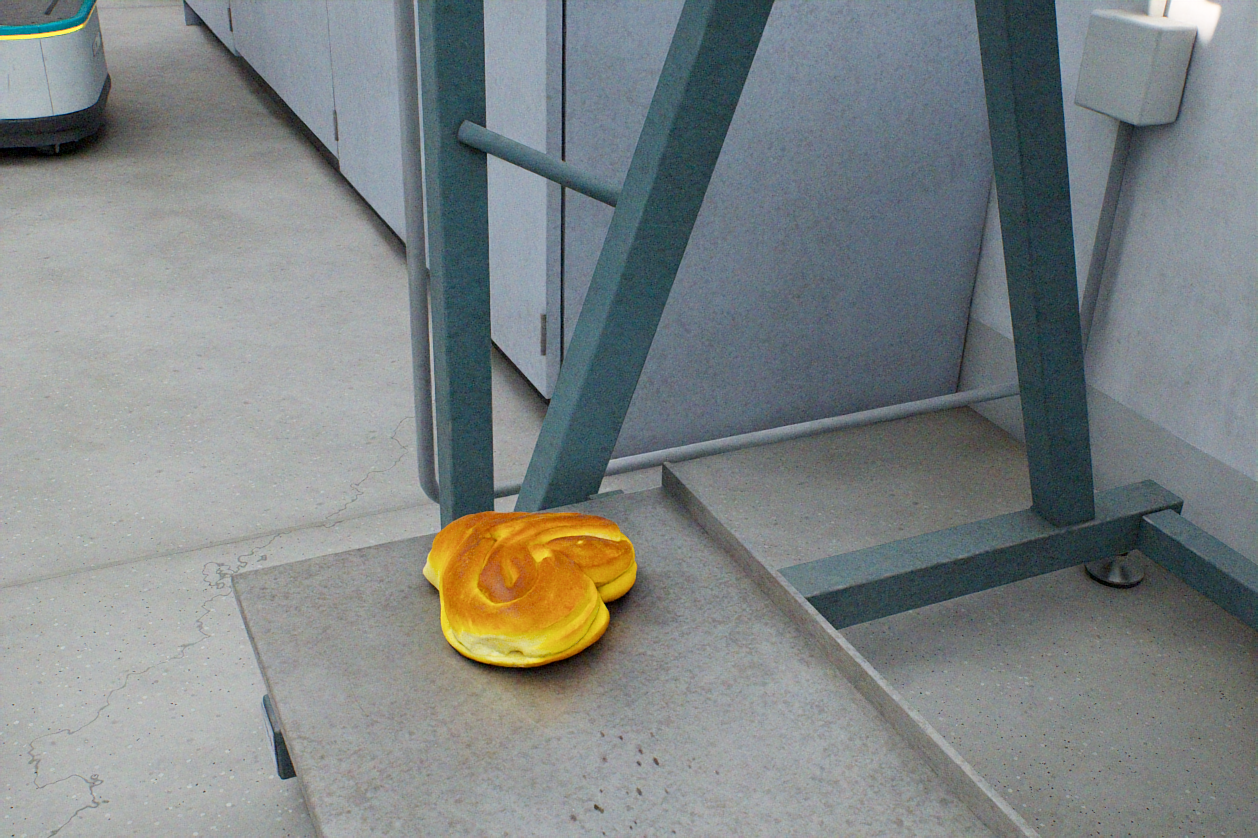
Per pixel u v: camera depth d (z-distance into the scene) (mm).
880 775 738
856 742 762
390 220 1988
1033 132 1062
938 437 1676
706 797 718
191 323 1904
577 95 1344
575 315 1460
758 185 1488
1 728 1129
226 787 1076
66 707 1156
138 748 1113
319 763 730
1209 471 1407
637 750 749
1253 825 1083
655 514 979
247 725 1143
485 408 1124
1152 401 1463
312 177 2546
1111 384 1515
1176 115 1356
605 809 707
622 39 1338
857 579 1209
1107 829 1072
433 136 1008
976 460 1625
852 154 1525
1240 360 1345
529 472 1036
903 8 1466
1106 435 1536
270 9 2528
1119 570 1388
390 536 1420
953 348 1734
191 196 2415
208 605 1297
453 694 786
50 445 1569
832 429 1402
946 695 1216
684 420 1593
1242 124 1292
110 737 1124
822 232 1556
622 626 853
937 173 1592
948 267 1667
